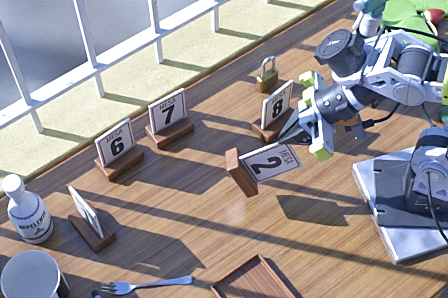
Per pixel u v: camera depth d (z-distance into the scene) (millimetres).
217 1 1337
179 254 1156
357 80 955
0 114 1198
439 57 947
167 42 1401
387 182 1200
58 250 1159
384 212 1178
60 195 1216
